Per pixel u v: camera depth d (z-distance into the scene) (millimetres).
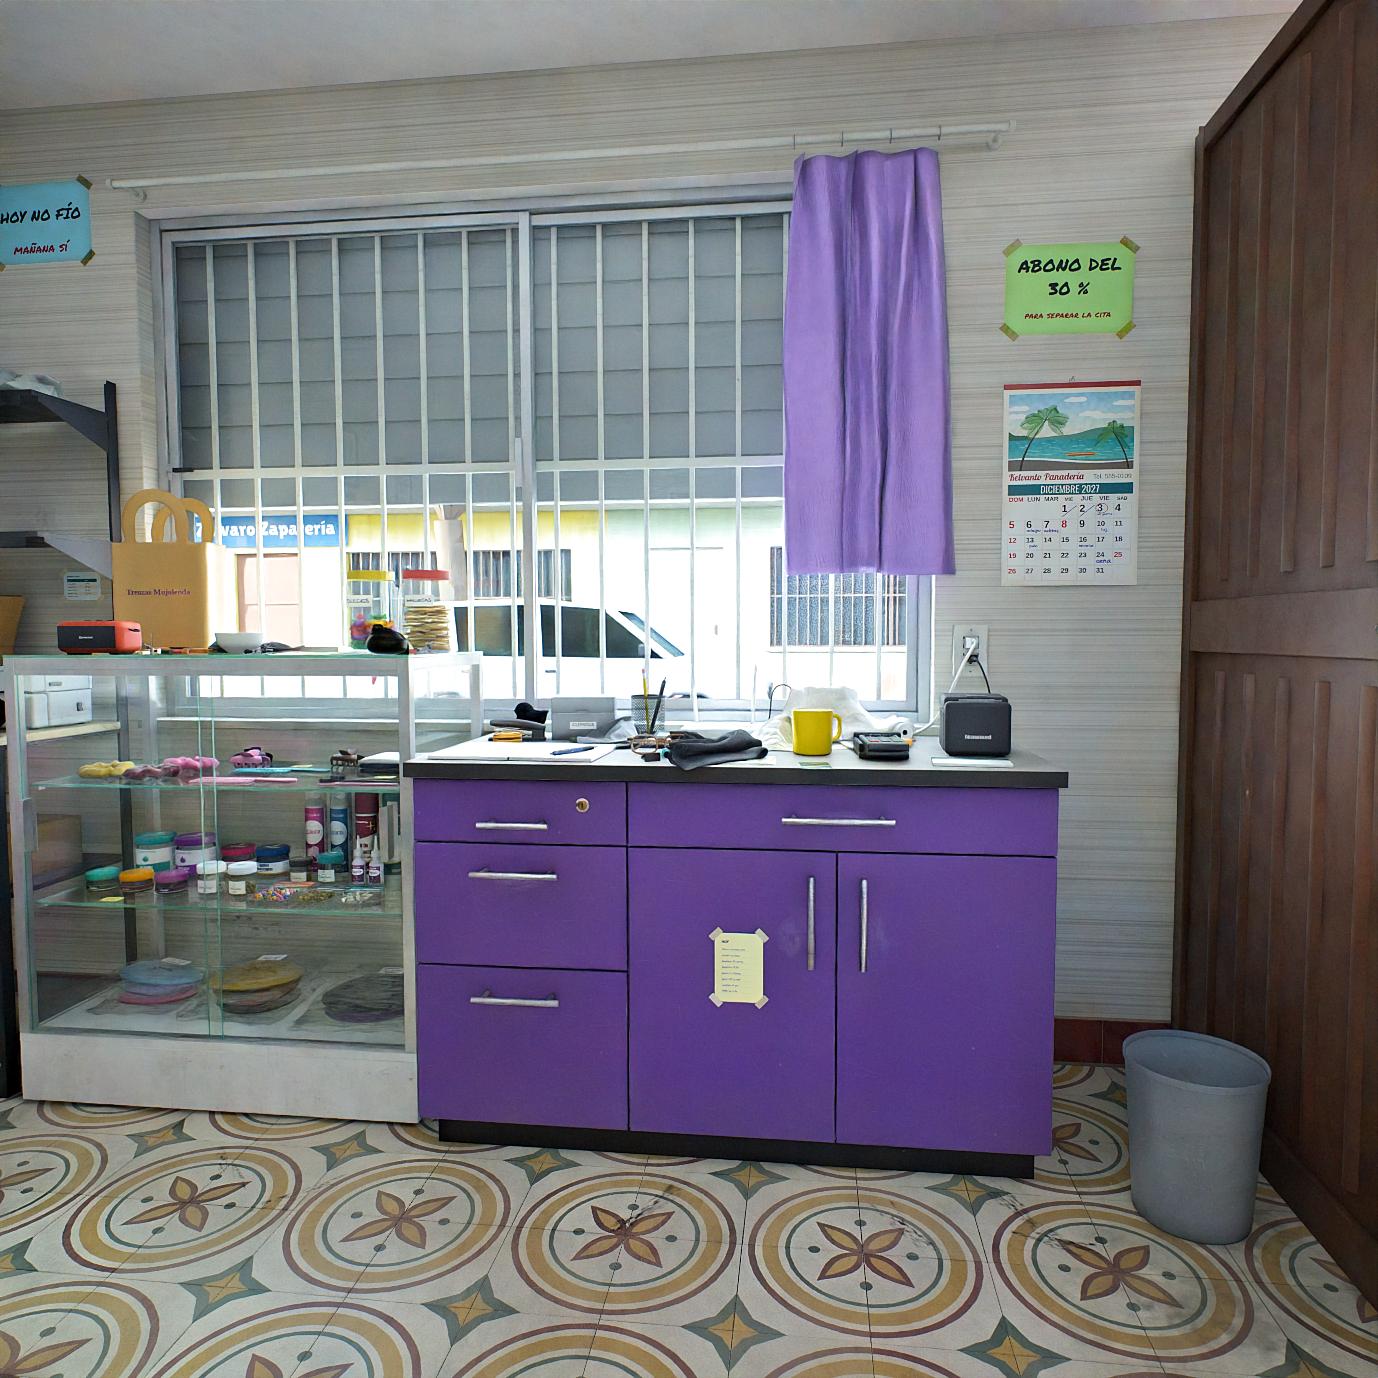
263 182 2372
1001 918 1709
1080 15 2081
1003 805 1697
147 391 2469
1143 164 2125
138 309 2435
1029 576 2198
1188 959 2152
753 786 1749
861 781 1703
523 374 2384
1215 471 2021
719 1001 1778
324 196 2355
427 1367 1328
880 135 2116
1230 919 1940
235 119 2371
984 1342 1372
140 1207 1701
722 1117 1793
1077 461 2173
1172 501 2159
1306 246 1655
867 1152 1814
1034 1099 1721
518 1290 1483
